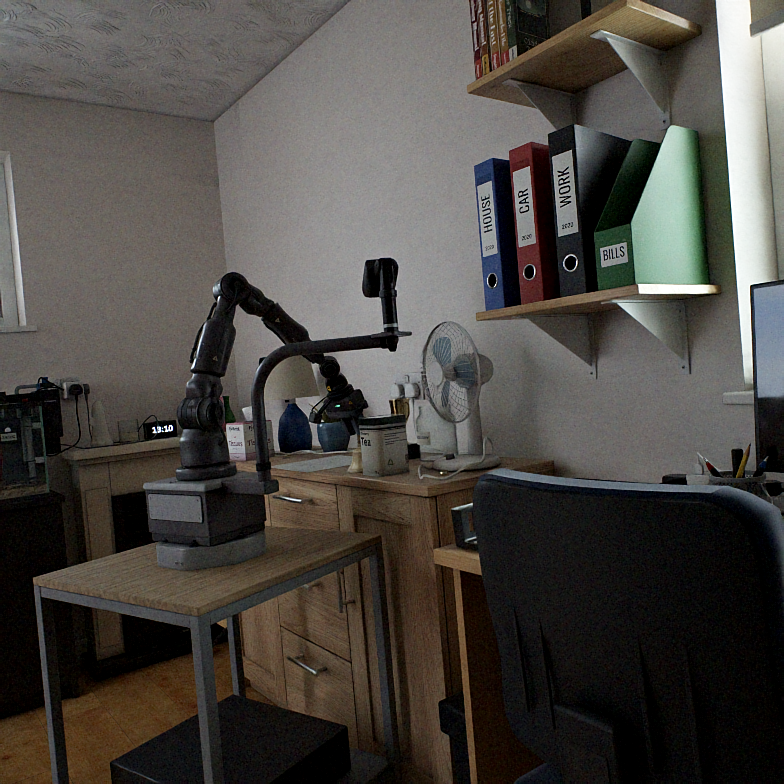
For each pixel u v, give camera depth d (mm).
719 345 1384
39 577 1501
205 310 3175
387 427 1696
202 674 1201
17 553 2385
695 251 1348
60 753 1508
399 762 1639
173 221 3104
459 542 1189
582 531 777
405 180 2134
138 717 2301
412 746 1642
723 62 1344
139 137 3029
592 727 786
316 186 2550
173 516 1494
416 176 2090
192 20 2327
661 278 1280
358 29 2266
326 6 2311
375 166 2251
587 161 1334
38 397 2496
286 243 2765
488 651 1224
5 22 2242
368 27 2222
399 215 2171
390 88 2157
